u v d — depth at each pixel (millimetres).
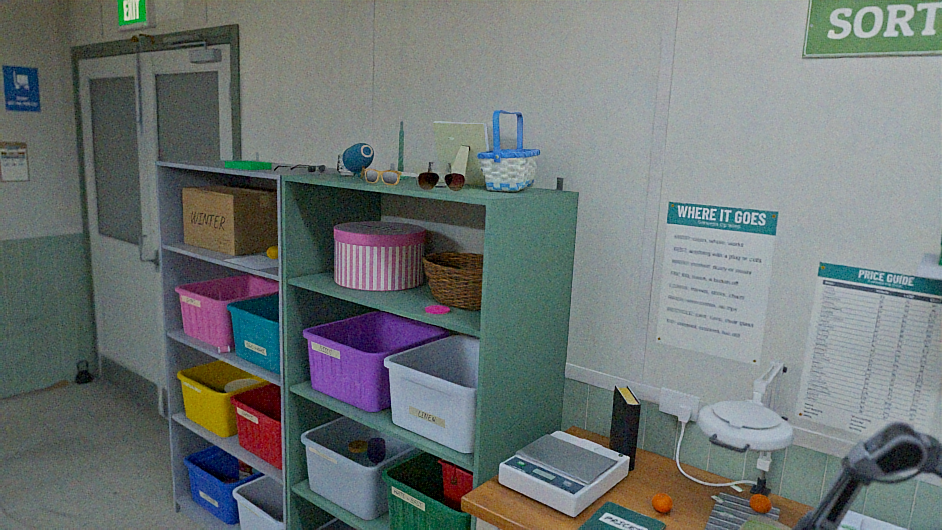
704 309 1816
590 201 1998
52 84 4152
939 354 1482
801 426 1695
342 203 2404
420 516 2043
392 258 2134
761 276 1709
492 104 2179
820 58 1560
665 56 1789
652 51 1816
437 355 2238
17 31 3953
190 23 3272
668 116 1812
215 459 3115
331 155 2722
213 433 2805
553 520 1584
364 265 2129
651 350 1935
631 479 1792
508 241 1751
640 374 1961
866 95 1510
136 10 3501
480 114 2215
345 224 2297
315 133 2768
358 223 2335
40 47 4065
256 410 2769
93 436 3752
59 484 3236
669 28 1772
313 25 2689
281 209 2229
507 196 1761
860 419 1603
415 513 2064
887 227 1518
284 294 2273
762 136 1666
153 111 3617
